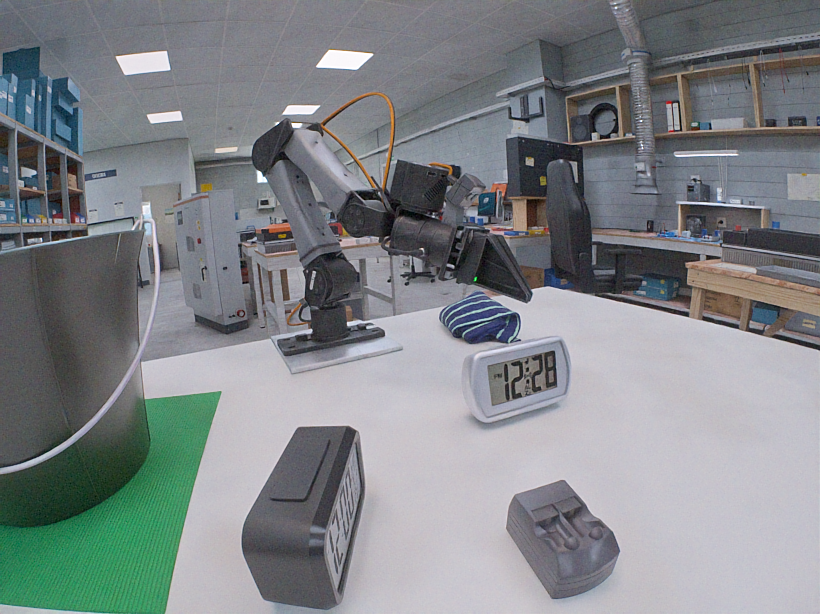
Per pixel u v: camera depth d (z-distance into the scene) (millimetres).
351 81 5110
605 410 414
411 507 295
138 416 334
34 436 211
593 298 936
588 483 298
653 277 3055
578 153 3522
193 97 4724
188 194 7264
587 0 2643
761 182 2282
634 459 318
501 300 968
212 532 260
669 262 3270
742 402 370
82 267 238
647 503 258
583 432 377
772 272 955
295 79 4762
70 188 2640
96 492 263
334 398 498
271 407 476
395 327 794
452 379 537
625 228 3672
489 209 5119
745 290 1061
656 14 2621
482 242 470
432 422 429
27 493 209
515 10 3013
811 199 1912
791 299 887
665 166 3099
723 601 151
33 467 212
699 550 197
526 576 215
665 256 3299
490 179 5488
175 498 292
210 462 355
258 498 208
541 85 3798
